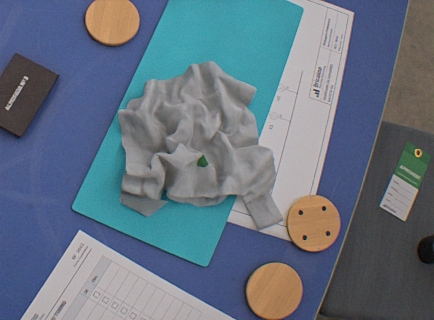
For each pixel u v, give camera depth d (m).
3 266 0.878
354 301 1.100
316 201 0.904
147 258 0.884
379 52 1.010
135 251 0.888
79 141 0.952
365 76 0.993
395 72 1.791
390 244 1.142
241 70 0.992
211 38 1.013
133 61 1.002
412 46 1.825
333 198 0.915
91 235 0.897
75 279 0.871
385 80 0.990
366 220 1.163
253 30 1.019
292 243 0.889
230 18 1.027
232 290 0.864
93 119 0.965
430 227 1.153
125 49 1.010
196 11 1.031
